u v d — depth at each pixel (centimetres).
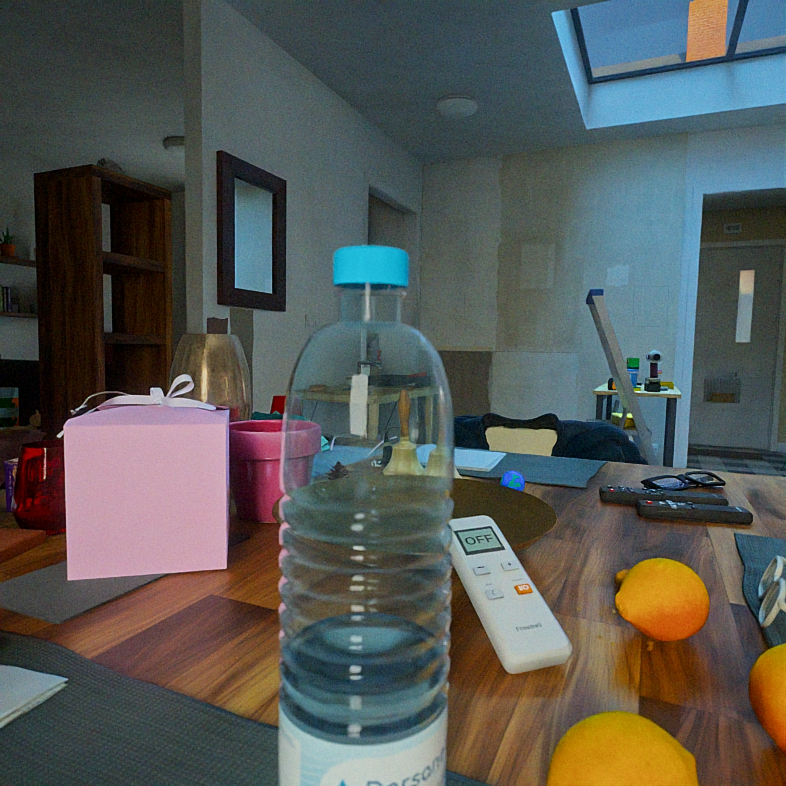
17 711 35.9
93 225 221.2
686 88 375.4
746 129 392.8
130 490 57.3
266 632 47.5
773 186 387.6
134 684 39.3
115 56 313.5
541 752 33.9
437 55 305.7
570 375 446.5
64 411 234.5
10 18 278.7
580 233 436.8
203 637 46.5
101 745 33.5
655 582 45.7
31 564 61.1
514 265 458.7
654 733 26.3
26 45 303.8
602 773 24.7
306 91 324.0
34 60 319.7
